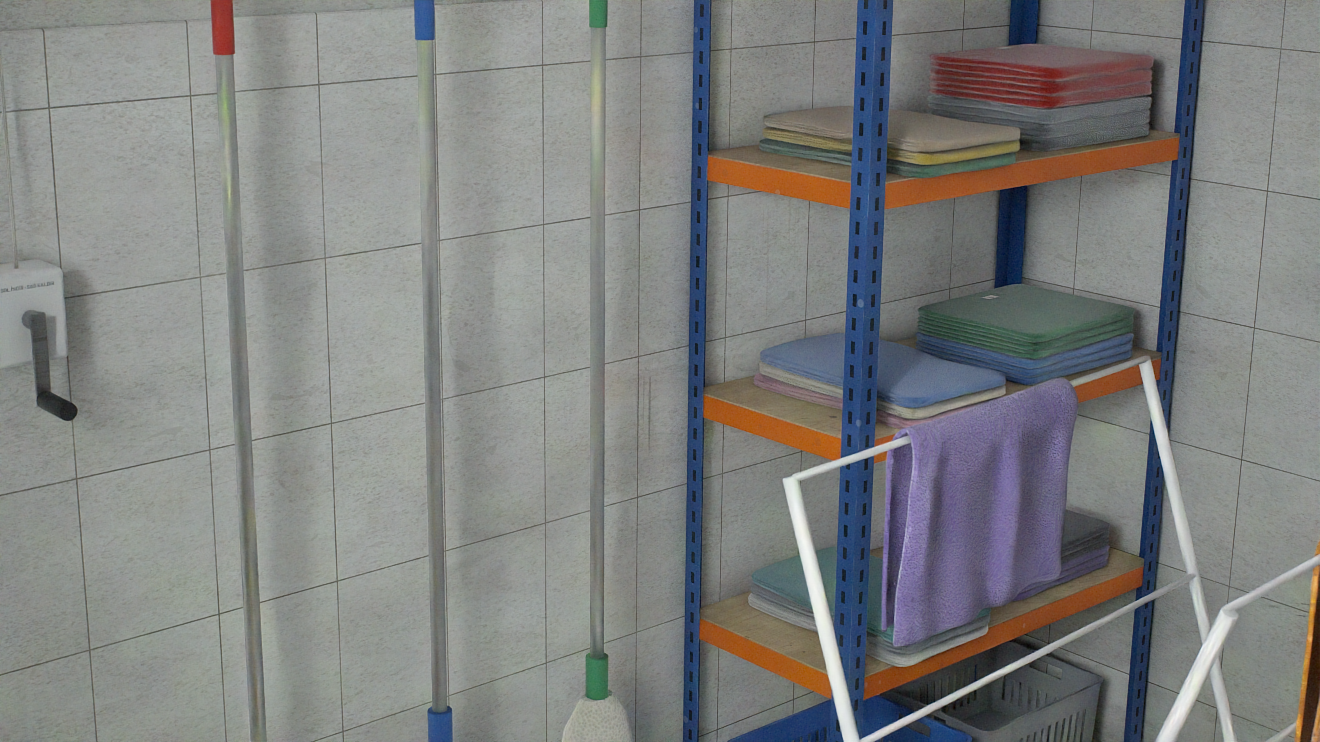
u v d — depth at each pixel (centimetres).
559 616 321.7
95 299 253.8
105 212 252.2
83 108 247.1
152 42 251.6
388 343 286.8
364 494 289.7
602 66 284.2
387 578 295.9
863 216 292.1
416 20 262.2
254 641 264.6
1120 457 372.0
